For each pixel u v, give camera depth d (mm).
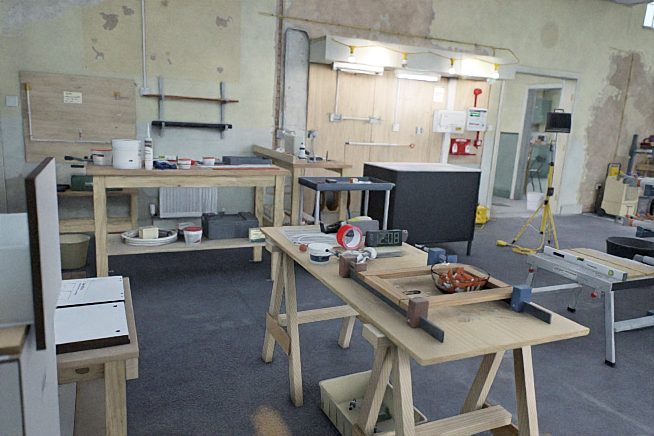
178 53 4919
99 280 2133
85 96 4645
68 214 4813
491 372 1760
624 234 6497
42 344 983
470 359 2806
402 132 6182
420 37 6024
